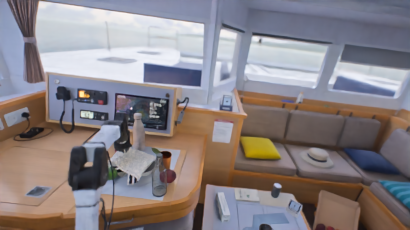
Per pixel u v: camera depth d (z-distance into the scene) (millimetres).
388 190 1626
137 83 1290
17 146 1122
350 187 1836
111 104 1317
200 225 1620
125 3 1255
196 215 1706
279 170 1815
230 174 1673
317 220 1644
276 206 1422
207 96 1589
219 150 1578
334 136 2226
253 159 1874
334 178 1831
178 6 1304
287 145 2247
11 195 813
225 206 1281
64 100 1280
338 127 2195
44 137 1237
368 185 1837
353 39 2018
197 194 976
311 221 1794
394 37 1995
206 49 1449
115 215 807
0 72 1246
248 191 1512
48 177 930
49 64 2408
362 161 1916
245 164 1806
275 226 1262
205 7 1328
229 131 1498
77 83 1296
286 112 2164
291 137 2245
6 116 1153
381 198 1657
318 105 2323
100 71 2385
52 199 819
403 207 1501
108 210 802
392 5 1462
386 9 1430
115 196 872
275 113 2166
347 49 2044
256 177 1837
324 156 1903
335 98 2291
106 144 635
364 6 1428
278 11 1906
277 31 2012
